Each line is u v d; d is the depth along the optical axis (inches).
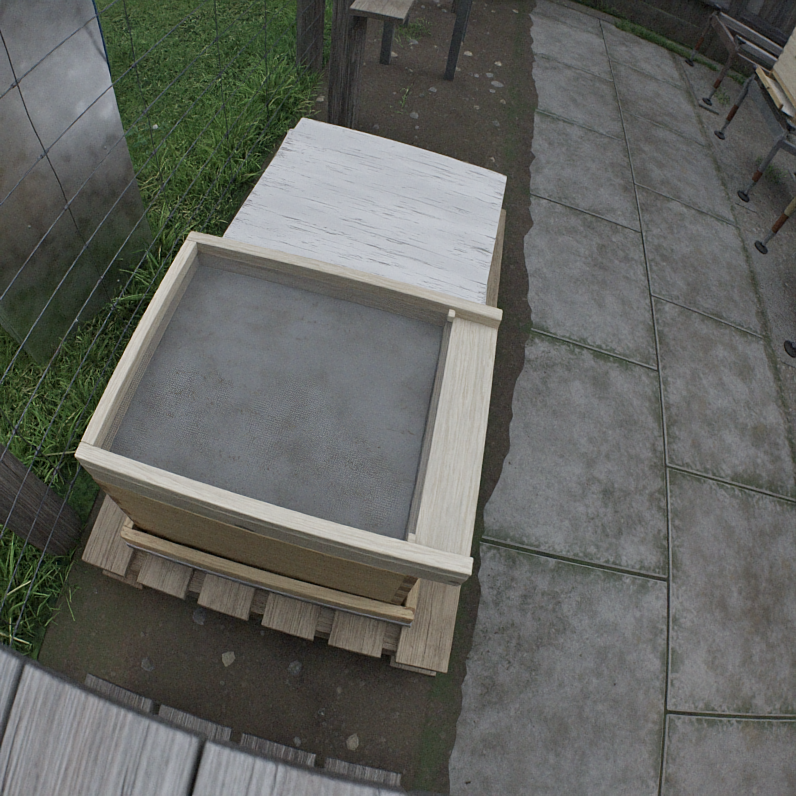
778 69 73.92
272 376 30.92
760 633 44.21
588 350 57.77
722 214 77.65
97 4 85.26
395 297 33.37
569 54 97.50
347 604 33.66
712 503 50.64
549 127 80.04
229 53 76.78
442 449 29.01
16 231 36.28
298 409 30.15
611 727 38.85
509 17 102.53
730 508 50.67
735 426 56.12
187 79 73.26
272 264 33.07
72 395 43.24
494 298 52.32
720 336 62.95
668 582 45.96
